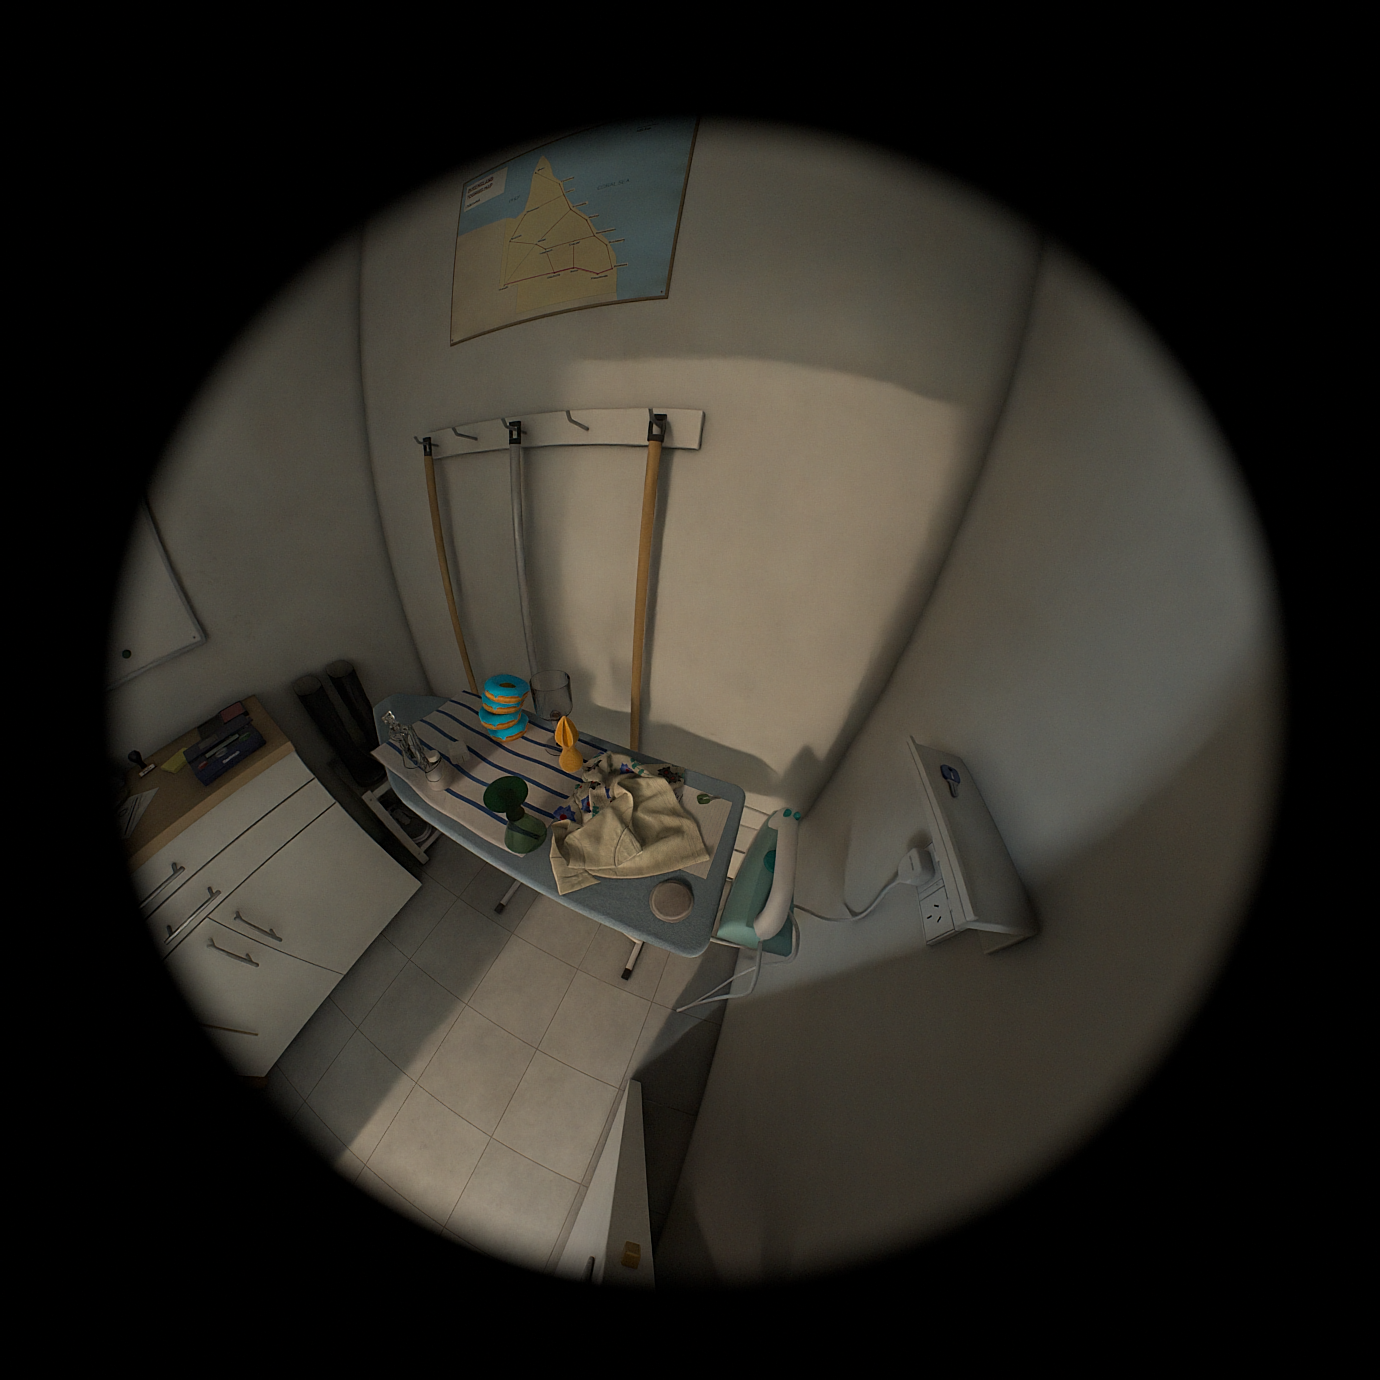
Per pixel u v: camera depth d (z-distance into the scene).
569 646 0.822
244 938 0.319
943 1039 0.172
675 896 0.433
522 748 0.634
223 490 0.307
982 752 0.286
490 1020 0.686
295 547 0.542
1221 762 0.064
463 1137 0.390
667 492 0.539
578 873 0.440
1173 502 0.090
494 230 0.256
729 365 0.384
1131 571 0.132
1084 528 0.177
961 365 0.279
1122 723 0.134
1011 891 0.175
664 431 0.436
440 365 0.455
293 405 0.366
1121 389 0.106
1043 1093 0.076
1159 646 0.110
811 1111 0.254
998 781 0.250
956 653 0.382
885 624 0.552
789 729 0.756
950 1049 0.160
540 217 0.243
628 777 0.600
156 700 0.266
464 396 0.496
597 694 0.888
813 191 0.175
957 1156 0.089
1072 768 0.170
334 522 0.626
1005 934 0.170
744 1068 0.501
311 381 0.372
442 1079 0.499
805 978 0.478
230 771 0.341
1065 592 0.201
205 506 0.281
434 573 0.828
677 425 0.450
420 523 0.735
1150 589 0.117
